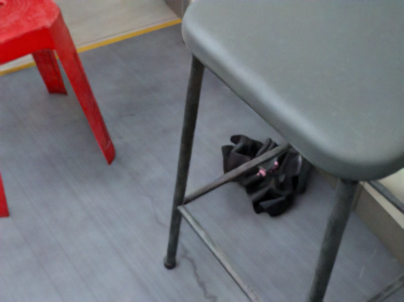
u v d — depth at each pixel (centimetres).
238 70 64.8
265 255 126.0
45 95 165.4
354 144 55.6
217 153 148.5
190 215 103.5
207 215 134.0
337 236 65.3
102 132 140.4
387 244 126.2
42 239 129.2
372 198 125.3
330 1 74.3
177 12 194.6
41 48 115.2
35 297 118.8
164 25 191.2
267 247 127.5
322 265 69.3
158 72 173.0
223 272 122.9
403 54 66.0
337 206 62.3
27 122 157.2
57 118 158.3
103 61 177.0
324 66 64.4
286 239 129.0
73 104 162.5
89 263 124.6
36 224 132.2
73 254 126.3
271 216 131.3
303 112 58.9
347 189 60.2
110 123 156.8
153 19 194.0
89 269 123.6
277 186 133.9
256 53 66.2
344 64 64.6
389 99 60.3
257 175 133.0
